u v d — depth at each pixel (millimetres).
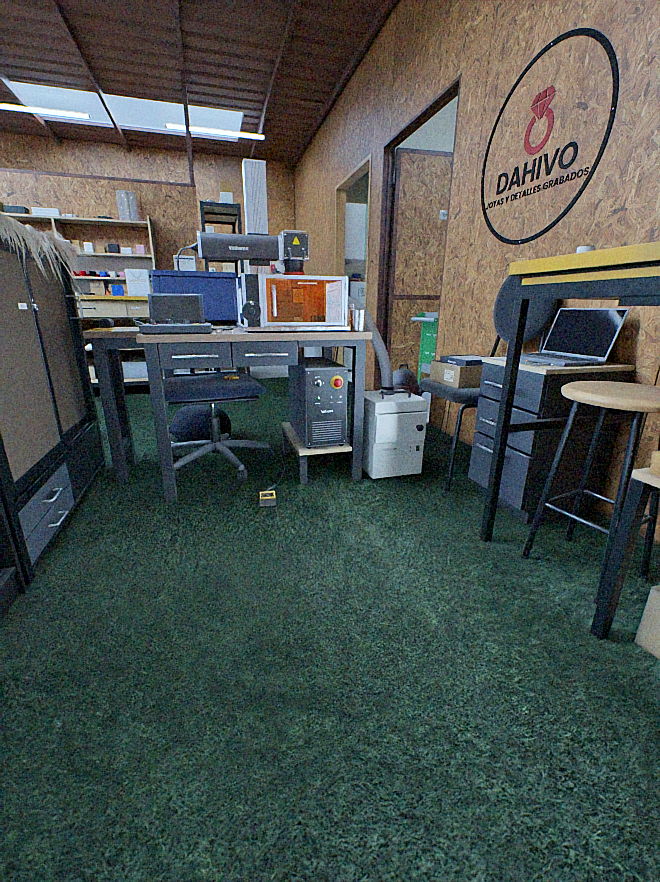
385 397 1935
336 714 832
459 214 2383
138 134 5265
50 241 1545
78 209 3771
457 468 2115
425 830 651
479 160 2176
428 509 1674
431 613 1113
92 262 3919
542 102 1752
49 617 1081
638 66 1370
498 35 1970
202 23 3191
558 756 756
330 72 3861
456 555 1367
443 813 673
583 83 1566
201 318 1634
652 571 1298
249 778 721
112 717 821
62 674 920
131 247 3980
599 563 1337
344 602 1148
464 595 1177
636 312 1444
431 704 858
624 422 1520
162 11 3092
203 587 1207
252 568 1296
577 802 689
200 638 1025
